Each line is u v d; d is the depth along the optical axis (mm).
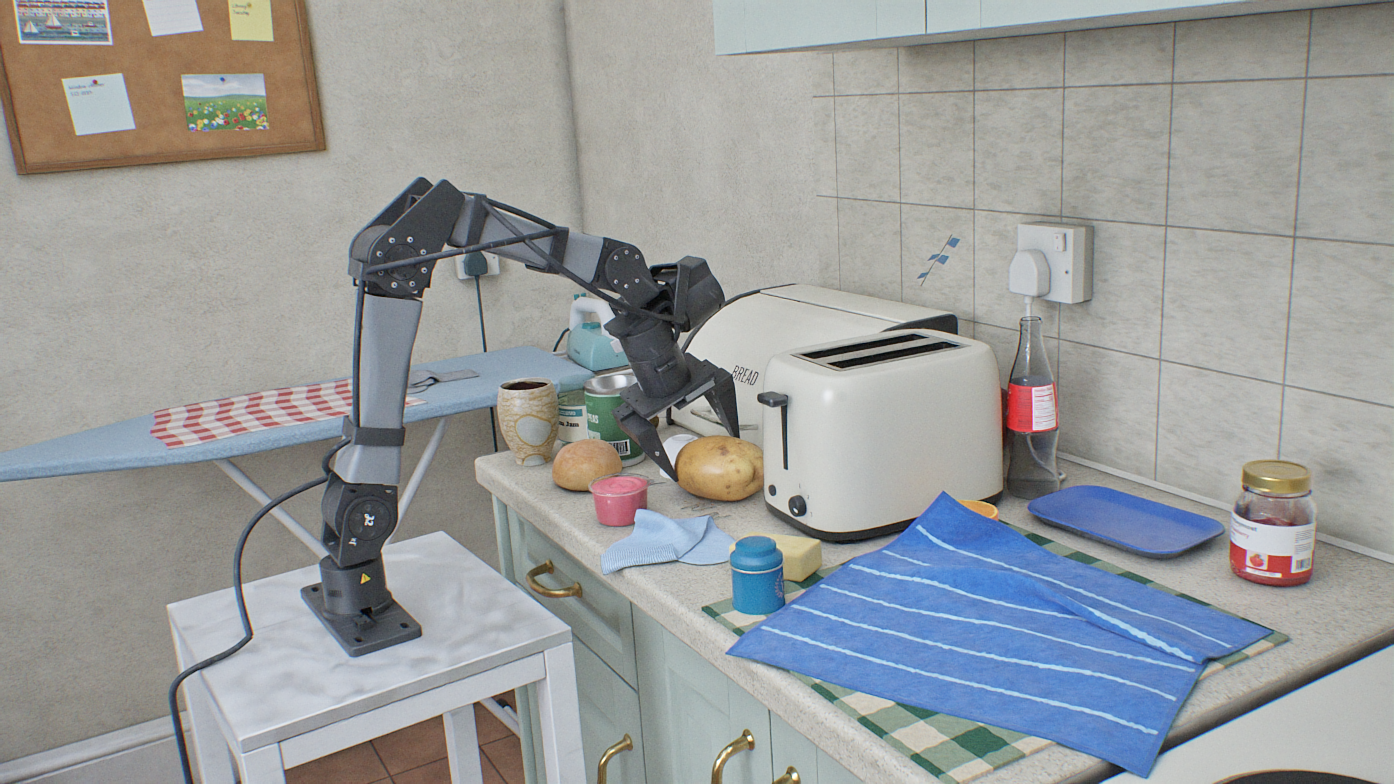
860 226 1758
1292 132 1134
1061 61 1365
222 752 1327
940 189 1588
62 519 2265
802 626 1061
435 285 2538
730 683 1137
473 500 2684
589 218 2642
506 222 1174
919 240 1645
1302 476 1067
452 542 1418
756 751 1115
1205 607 1047
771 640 1038
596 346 2340
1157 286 1305
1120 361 1371
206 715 1309
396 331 1162
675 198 2269
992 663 974
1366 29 1055
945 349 1294
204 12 2202
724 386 1389
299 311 2407
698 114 2133
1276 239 1169
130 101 2171
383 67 2393
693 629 1105
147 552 2354
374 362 1159
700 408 1615
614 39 2371
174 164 2237
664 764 1322
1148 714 885
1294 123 1131
